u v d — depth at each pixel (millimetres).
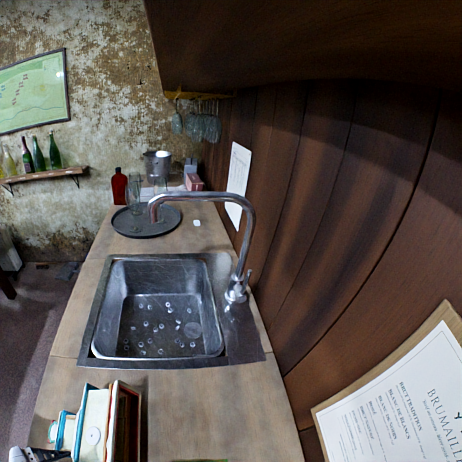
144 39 1028
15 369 1179
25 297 1731
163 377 450
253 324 568
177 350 693
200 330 758
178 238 908
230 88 658
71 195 1721
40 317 1576
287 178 440
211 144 1213
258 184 606
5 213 1751
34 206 1742
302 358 379
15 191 1628
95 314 584
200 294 840
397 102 137
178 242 884
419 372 119
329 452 218
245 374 453
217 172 1111
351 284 263
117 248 843
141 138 1485
